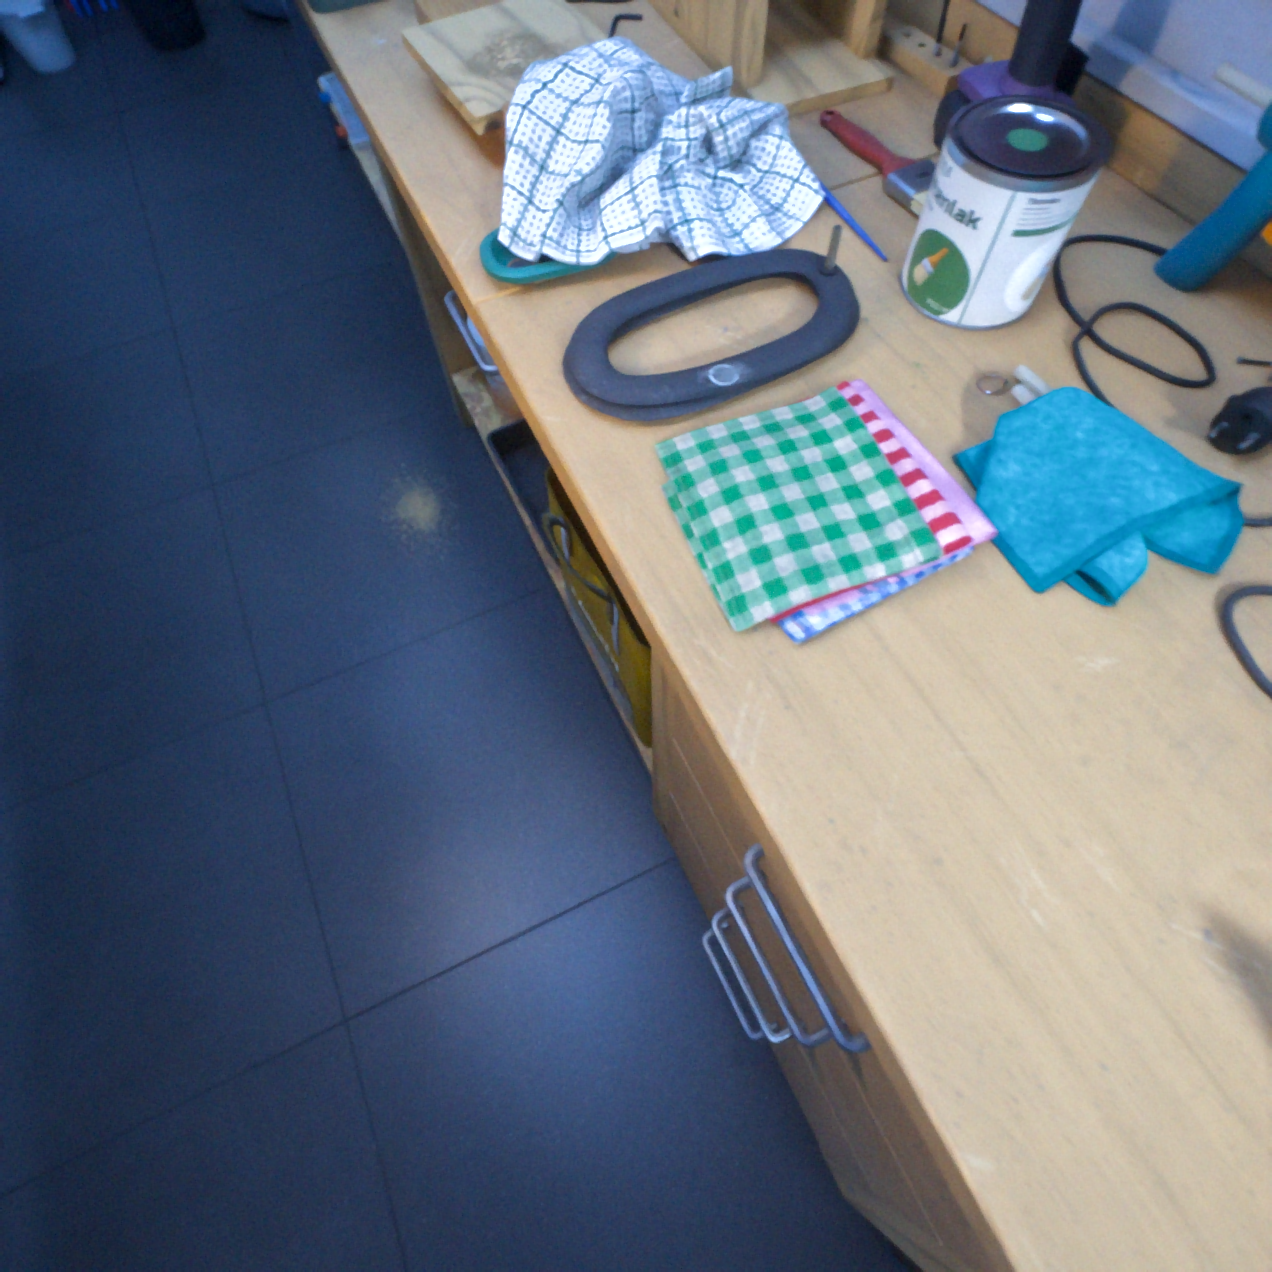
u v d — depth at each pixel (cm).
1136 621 45.4
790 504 48.1
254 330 195.1
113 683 145.6
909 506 47.1
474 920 122.6
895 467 49.6
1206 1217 31.5
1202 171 61.5
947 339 57.8
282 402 181.8
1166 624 45.2
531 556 157.6
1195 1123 33.1
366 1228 103.2
